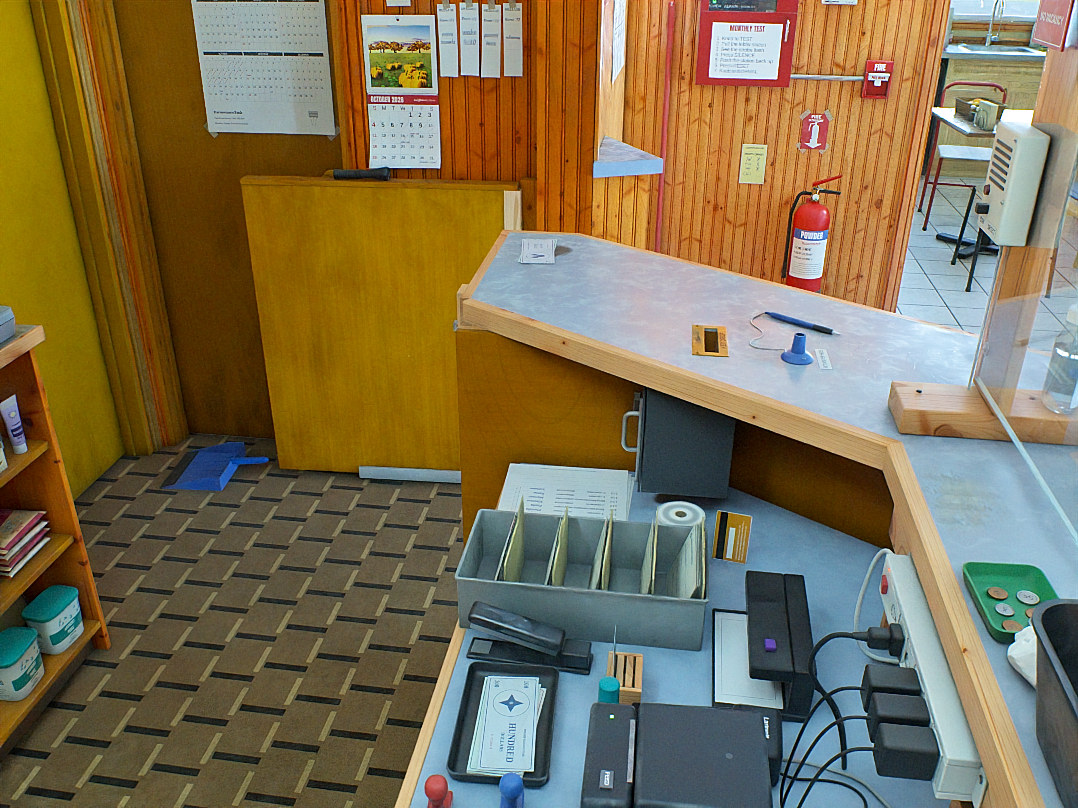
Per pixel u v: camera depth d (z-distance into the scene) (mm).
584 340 1516
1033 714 795
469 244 2791
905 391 1267
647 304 1660
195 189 3024
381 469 3162
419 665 2391
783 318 1589
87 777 2062
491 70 2637
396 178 2826
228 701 2274
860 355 1467
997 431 1217
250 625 2523
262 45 2785
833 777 1104
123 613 2562
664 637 1295
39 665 2186
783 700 1200
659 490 1557
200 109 2902
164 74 2868
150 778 2063
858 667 1270
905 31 3568
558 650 1250
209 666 2381
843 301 1678
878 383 1378
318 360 3012
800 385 1371
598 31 2467
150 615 2556
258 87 2843
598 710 1019
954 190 6749
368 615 2563
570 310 1633
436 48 2638
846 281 4039
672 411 1488
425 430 3092
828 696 945
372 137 2768
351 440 3136
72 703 2261
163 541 2865
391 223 2784
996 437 1221
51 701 2266
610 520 1382
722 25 3561
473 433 1742
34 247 2761
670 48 3686
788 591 1281
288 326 2968
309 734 2183
